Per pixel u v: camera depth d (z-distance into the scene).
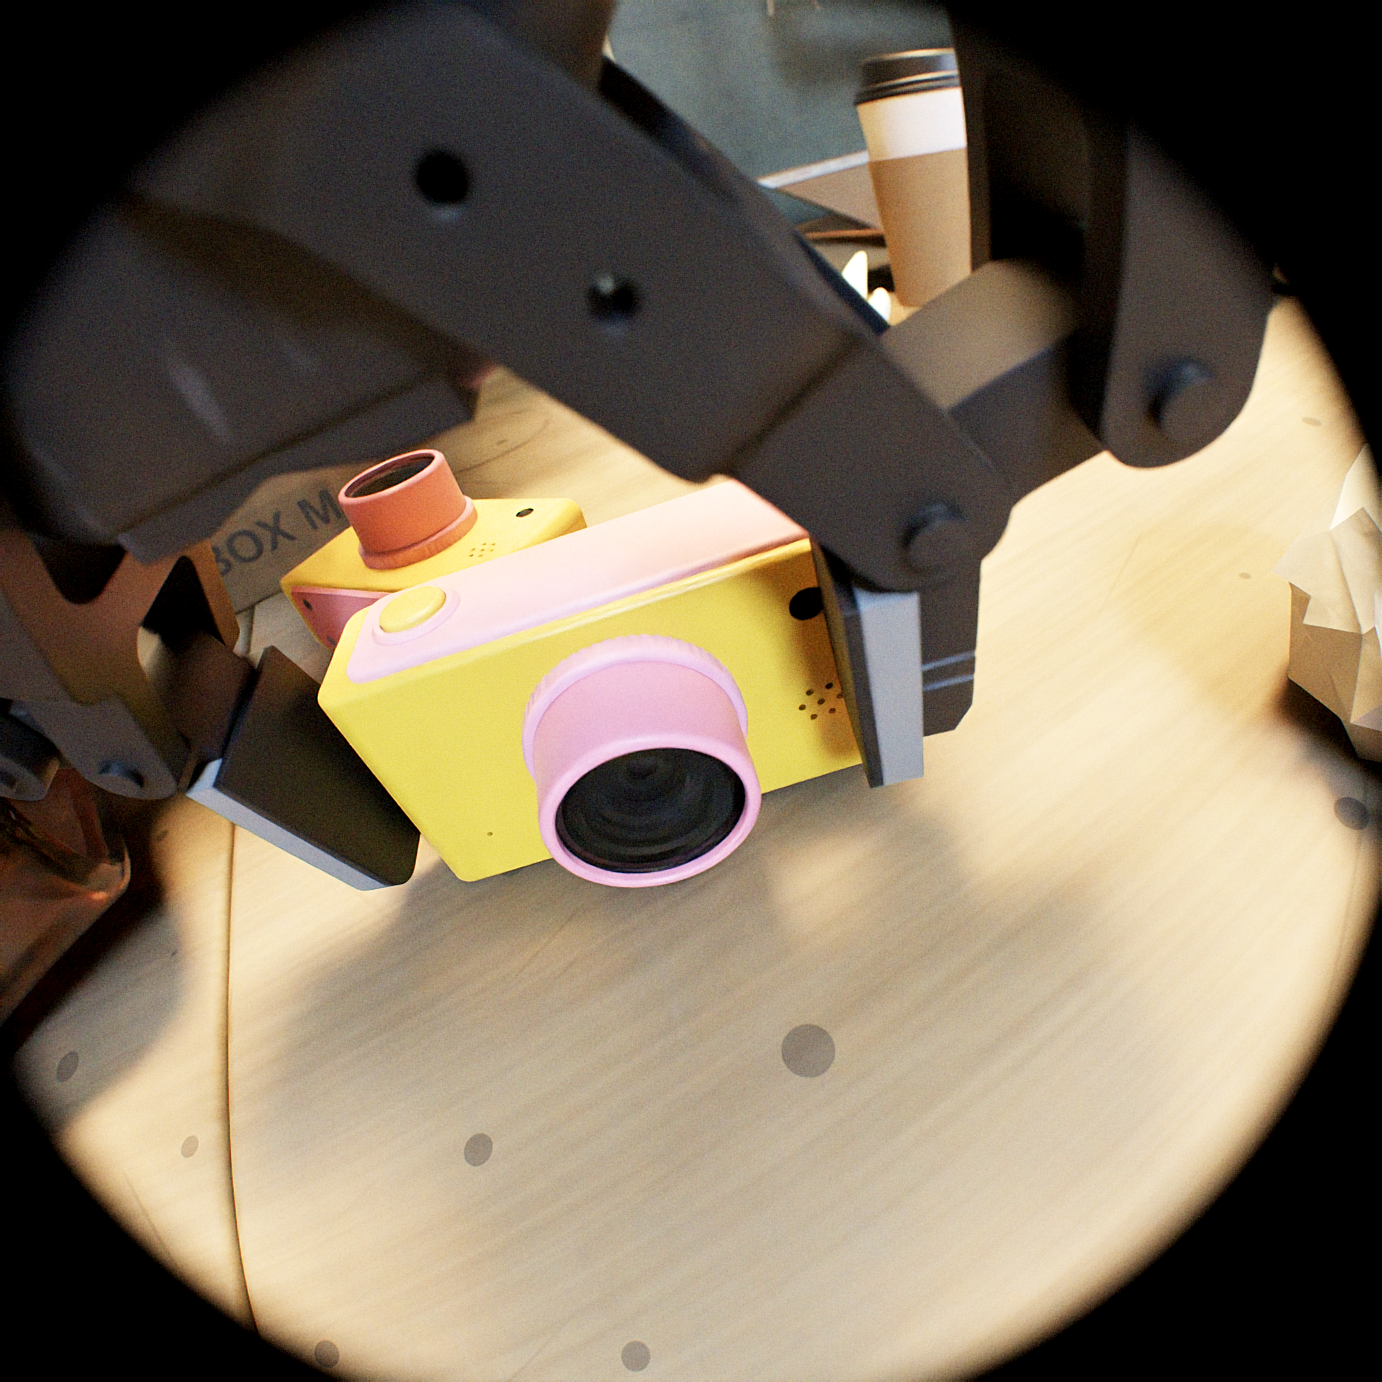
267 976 0.110
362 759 0.094
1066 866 0.088
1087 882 0.085
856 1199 0.066
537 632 0.084
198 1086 0.096
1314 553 0.075
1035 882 0.087
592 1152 0.077
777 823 0.107
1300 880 0.075
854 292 0.052
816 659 0.093
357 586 0.161
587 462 0.260
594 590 0.085
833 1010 0.083
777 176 0.529
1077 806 0.094
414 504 0.155
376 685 0.085
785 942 0.091
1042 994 0.076
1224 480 0.143
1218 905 0.077
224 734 0.077
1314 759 0.086
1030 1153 0.064
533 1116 0.082
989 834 0.095
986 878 0.090
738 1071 0.080
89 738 0.063
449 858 0.108
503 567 0.098
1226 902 0.077
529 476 0.266
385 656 0.087
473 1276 0.069
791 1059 0.080
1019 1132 0.066
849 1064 0.077
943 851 0.095
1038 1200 0.061
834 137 0.655
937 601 0.062
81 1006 0.115
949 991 0.080
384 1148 0.083
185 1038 0.104
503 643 0.084
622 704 0.078
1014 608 0.130
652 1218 0.070
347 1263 0.072
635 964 0.095
